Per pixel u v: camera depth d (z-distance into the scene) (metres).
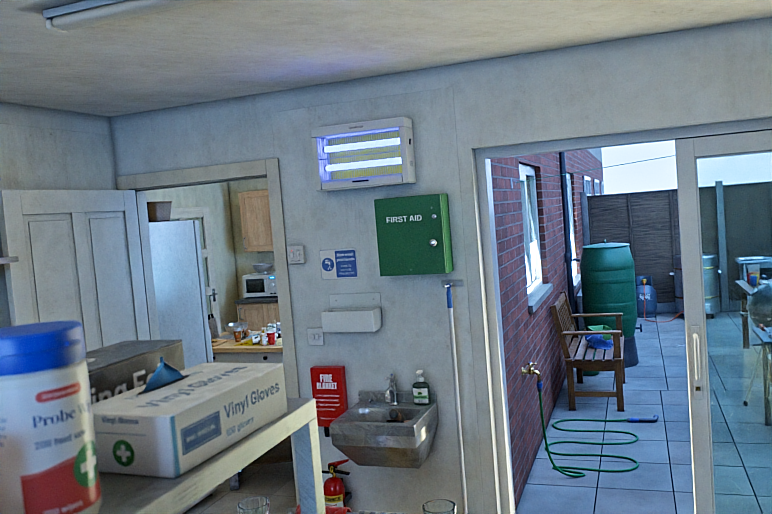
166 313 4.231
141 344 0.892
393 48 2.735
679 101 2.842
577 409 5.839
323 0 2.055
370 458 3.153
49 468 0.540
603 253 7.058
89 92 3.093
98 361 0.796
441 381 3.285
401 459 3.098
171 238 4.318
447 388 3.278
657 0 2.341
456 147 3.168
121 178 3.790
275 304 7.921
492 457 3.234
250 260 8.650
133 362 0.815
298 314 3.510
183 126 3.647
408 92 3.223
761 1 2.455
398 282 3.316
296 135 3.431
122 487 0.645
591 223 10.317
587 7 2.361
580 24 2.588
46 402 0.539
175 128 3.665
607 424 5.396
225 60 2.705
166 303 4.237
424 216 3.110
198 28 2.238
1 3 1.846
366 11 2.203
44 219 3.189
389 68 3.111
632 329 7.137
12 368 0.529
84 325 3.372
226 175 3.567
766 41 2.718
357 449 3.096
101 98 3.253
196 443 0.687
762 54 2.727
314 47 2.615
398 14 2.266
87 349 3.381
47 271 3.182
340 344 3.446
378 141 3.170
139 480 0.660
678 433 5.065
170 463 0.655
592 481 4.340
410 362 3.330
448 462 3.307
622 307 7.041
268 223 8.167
